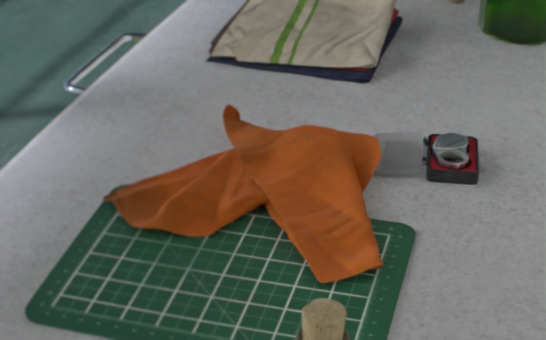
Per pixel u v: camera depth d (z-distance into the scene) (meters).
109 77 0.909
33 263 0.656
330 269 0.682
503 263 0.717
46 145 0.792
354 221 0.725
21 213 0.705
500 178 0.818
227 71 0.940
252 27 0.993
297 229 0.706
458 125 0.889
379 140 0.852
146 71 0.926
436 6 1.133
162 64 0.942
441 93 0.941
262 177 0.763
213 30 1.021
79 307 0.619
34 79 2.212
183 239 0.697
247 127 0.820
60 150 0.787
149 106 0.866
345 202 0.745
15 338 0.588
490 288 0.690
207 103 0.881
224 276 0.666
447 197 0.785
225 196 0.727
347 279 0.679
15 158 0.774
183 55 0.963
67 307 0.618
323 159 0.783
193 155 0.801
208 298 0.644
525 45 1.060
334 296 0.661
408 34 1.055
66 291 0.631
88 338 0.598
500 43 1.058
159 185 0.742
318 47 0.967
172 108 0.867
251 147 0.792
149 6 2.641
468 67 0.997
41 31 2.450
